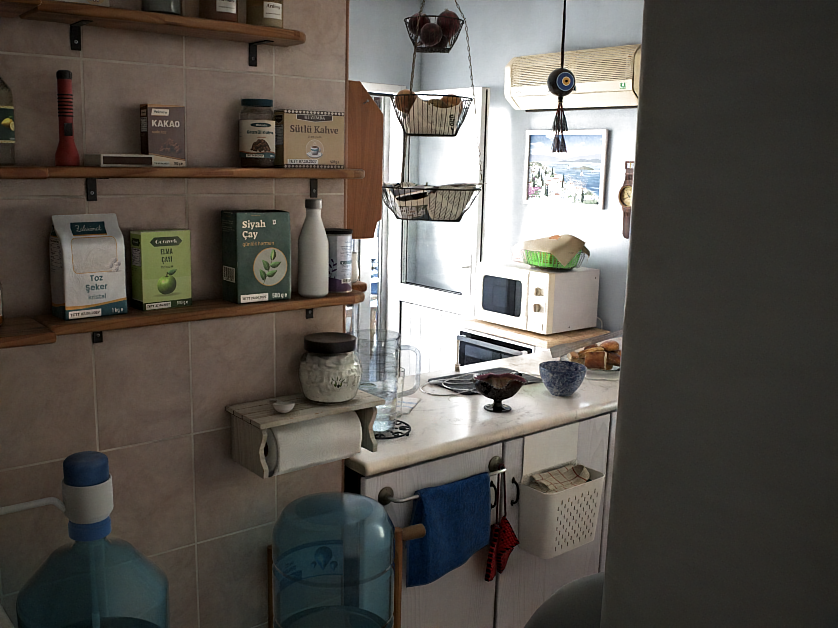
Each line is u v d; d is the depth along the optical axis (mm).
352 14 4411
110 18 1409
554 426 2429
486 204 4442
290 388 1891
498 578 2368
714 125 113
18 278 1485
